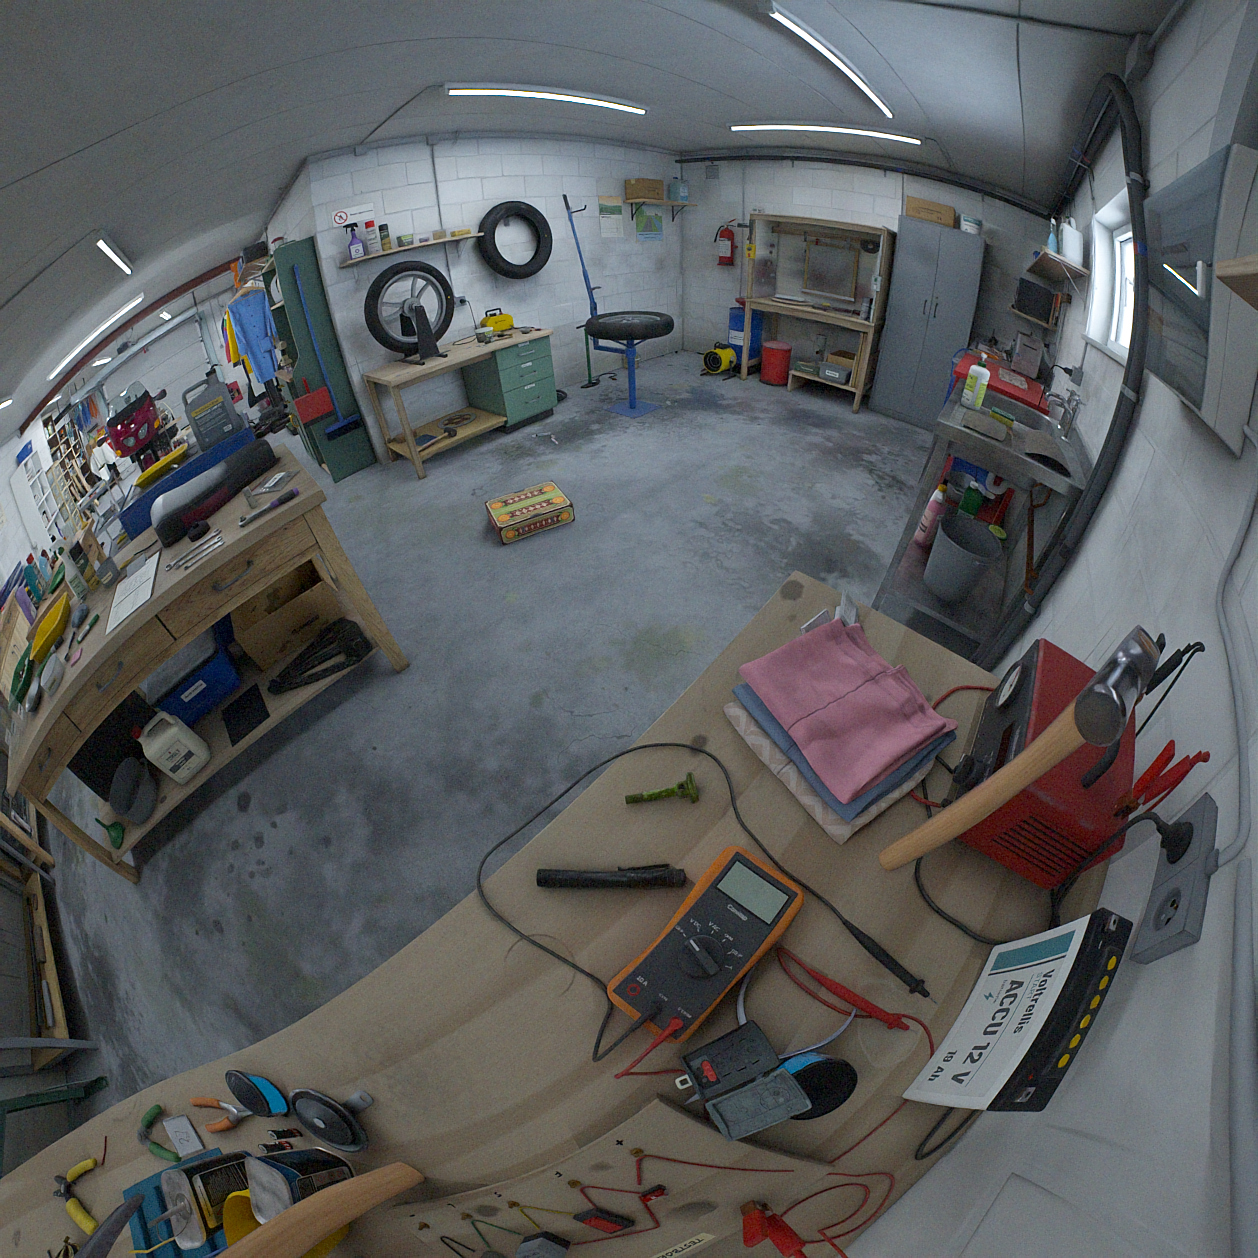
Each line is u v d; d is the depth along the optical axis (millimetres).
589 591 1925
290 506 1009
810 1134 142
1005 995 164
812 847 359
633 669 1618
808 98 1316
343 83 635
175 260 1748
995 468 1349
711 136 2546
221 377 6136
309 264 1939
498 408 3081
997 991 179
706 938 279
